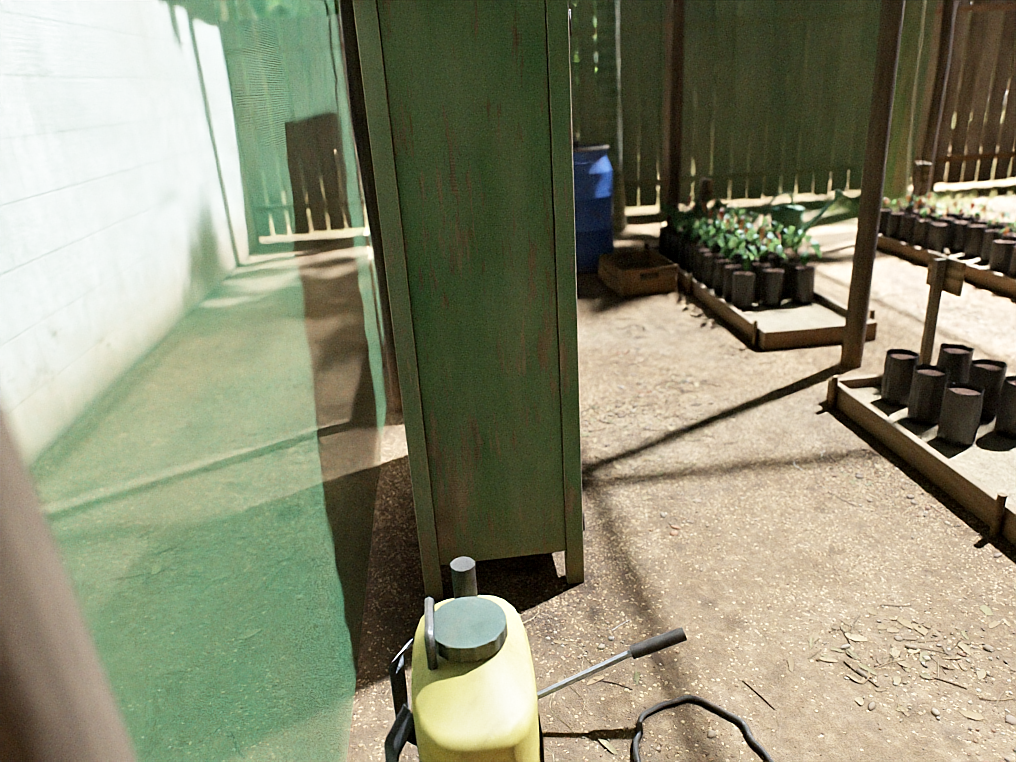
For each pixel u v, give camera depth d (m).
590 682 1.672
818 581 1.953
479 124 1.565
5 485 0.340
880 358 3.376
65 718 0.370
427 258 1.654
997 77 7.108
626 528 2.233
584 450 2.714
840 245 5.482
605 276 4.840
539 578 2.034
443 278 1.674
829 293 4.367
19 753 0.360
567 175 1.616
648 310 4.264
